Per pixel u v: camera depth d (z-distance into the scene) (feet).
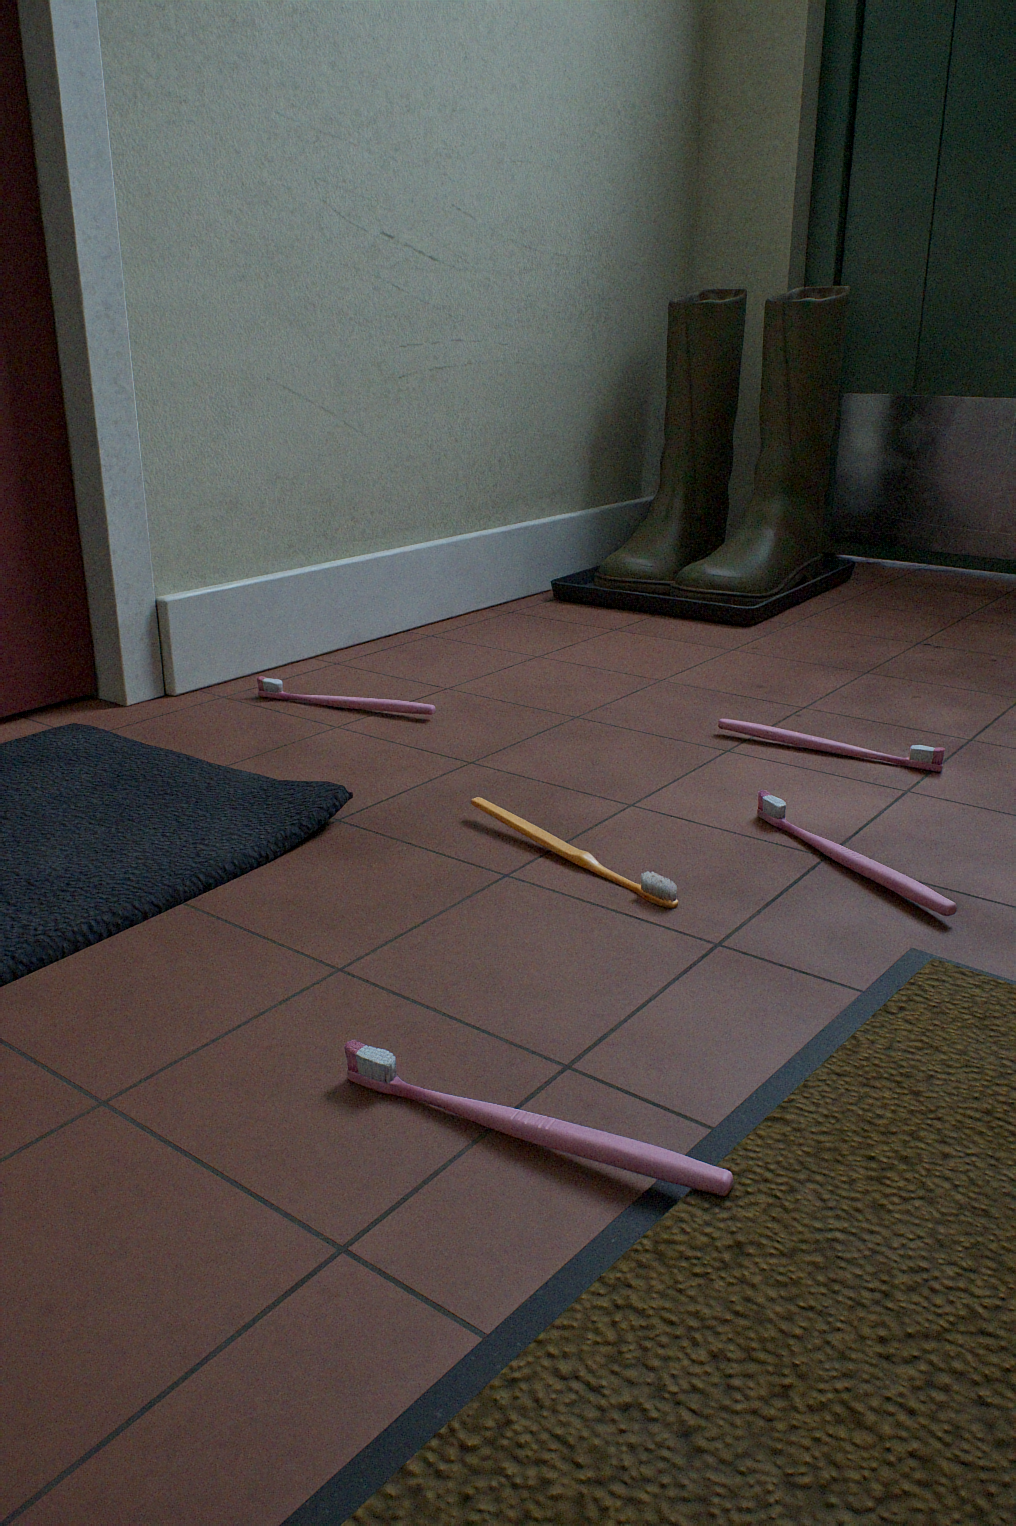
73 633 3.576
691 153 5.489
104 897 2.334
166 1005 2.028
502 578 4.928
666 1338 1.319
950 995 1.996
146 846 2.574
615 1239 1.499
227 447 3.743
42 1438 1.238
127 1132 1.708
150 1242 1.503
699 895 2.420
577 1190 1.593
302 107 3.705
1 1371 1.317
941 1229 1.479
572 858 2.548
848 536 5.798
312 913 2.347
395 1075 1.797
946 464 5.432
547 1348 1.307
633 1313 1.353
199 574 3.758
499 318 4.652
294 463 3.974
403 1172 1.627
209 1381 1.305
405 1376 1.311
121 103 3.230
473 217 4.419
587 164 4.893
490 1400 1.243
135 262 3.360
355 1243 1.501
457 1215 1.548
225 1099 1.781
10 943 2.161
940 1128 1.665
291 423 3.929
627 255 5.249
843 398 5.635
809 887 2.454
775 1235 1.469
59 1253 1.485
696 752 3.234
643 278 5.385
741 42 5.280
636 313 5.397
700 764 3.145
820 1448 1.190
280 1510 1.162
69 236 3.199
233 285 3.637
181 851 2.546
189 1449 1.226
